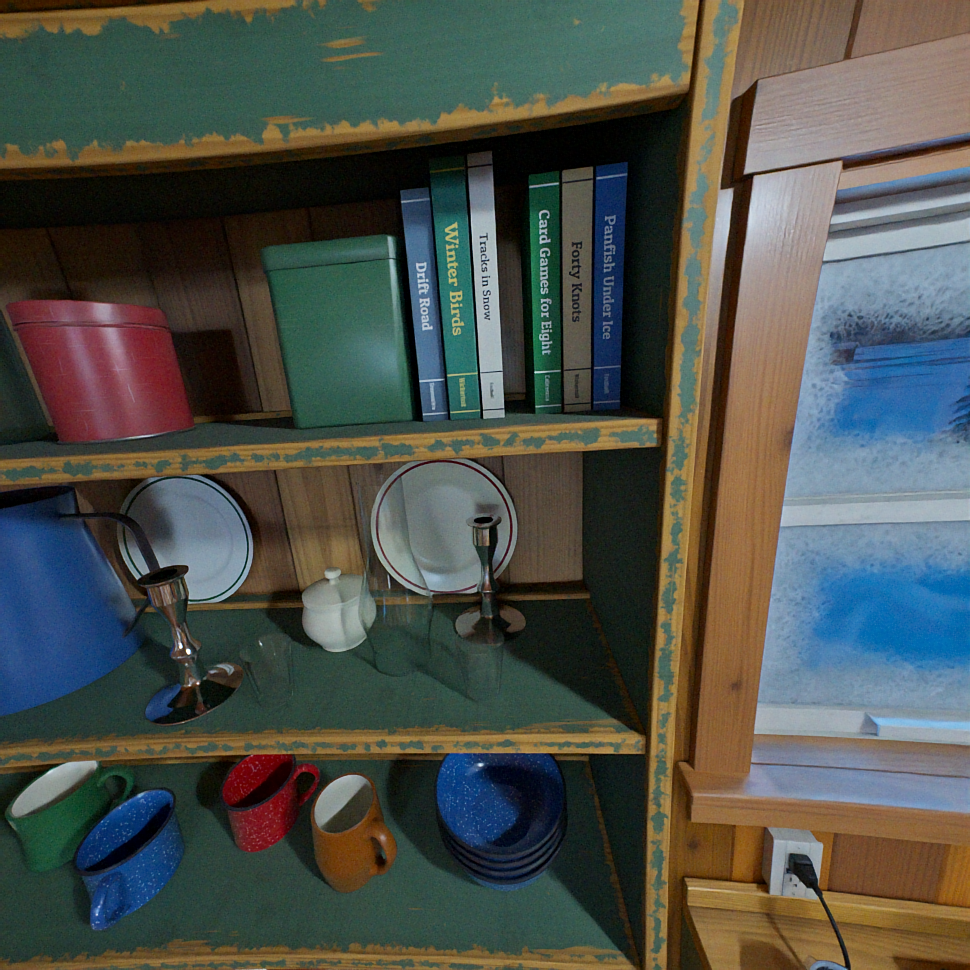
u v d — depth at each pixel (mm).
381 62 242
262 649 522
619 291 332
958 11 445
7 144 267
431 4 234
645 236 306
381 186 469
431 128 248
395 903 504
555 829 475
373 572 641
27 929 530
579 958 452
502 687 431
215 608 621
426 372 359
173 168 272
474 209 317
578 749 373
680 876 791
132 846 586
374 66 242
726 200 493
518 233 501
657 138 281
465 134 254
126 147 262
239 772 608
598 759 582
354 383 371
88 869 534
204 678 452
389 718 403
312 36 241
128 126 259
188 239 528
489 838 518
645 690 362
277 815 569
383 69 242
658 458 304
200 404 586
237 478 613
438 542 604
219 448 317
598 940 463
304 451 313
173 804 560
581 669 447
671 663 335
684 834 764
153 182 432
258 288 538
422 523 601
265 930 495
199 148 259
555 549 611
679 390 277
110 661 504
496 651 485
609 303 334
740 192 490
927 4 444
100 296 554
